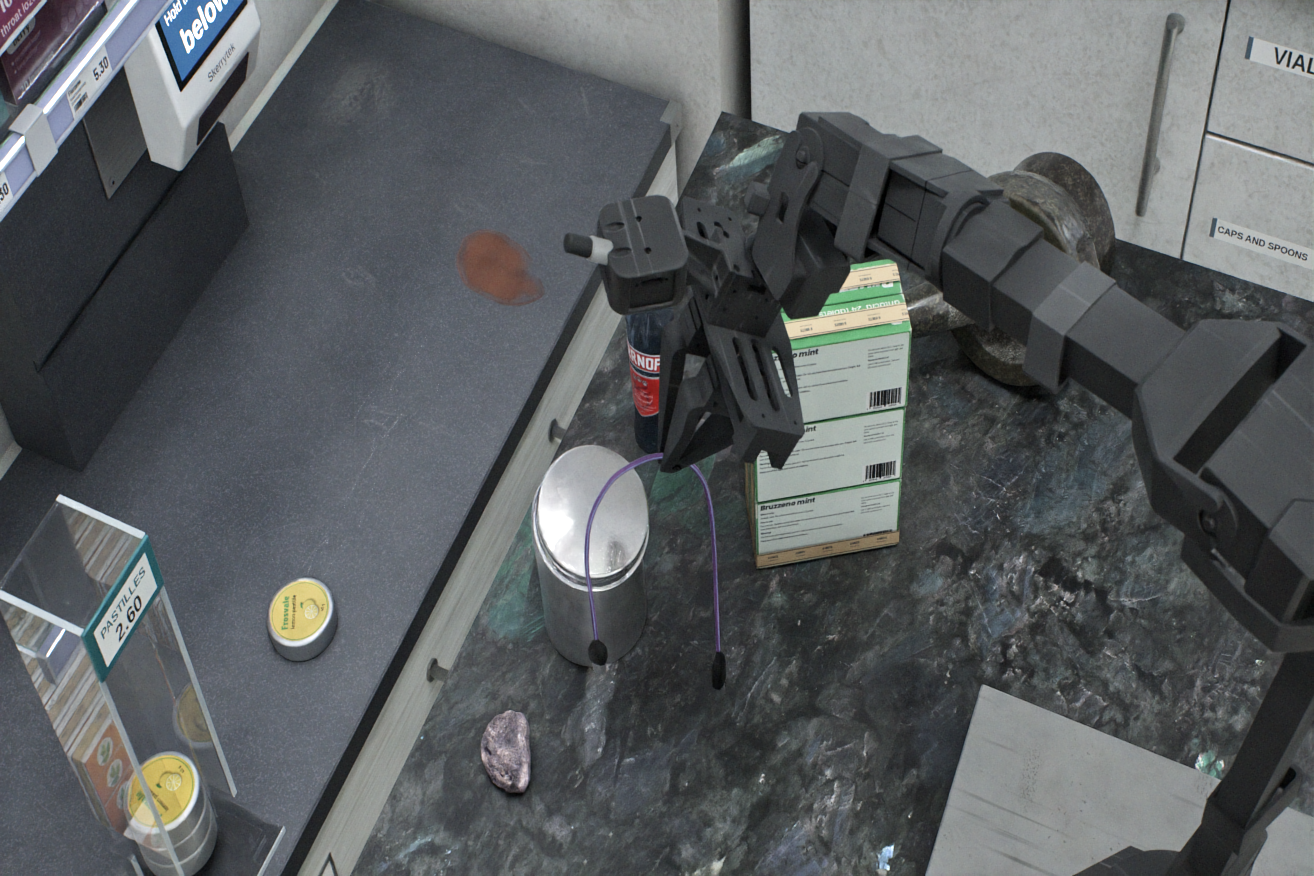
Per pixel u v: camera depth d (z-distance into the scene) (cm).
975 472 140.2
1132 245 153.4
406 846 123.5
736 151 161.1
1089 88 170.3
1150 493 80.5
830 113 96.9
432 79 190.5
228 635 151.7
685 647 131.9
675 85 188.4
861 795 124.7
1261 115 164.0
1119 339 84.2
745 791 125.1
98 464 162.4
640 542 124.1
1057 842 120.3
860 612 133.2
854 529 134.2
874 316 122.3
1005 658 130.6
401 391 166.3
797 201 95.6
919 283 151.6
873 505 132.9
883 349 122.5
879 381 124.5
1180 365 81.8
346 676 149.1
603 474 125.4
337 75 191.2
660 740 127.6
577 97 188.3
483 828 124.1
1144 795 122.1
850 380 123.9
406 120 187.0
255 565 155.7
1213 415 80.6
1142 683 129.1
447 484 160.1
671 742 127.5
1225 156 168.3
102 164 154.4
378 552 156.1
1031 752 124.2
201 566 155.8
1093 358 84.0
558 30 190.9
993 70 173.8
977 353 144.4
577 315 172.8
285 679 149.1
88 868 139.9
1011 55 171.9
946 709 128.4
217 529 158.0
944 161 94.8
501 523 168.0
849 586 134.5
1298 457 78.0
